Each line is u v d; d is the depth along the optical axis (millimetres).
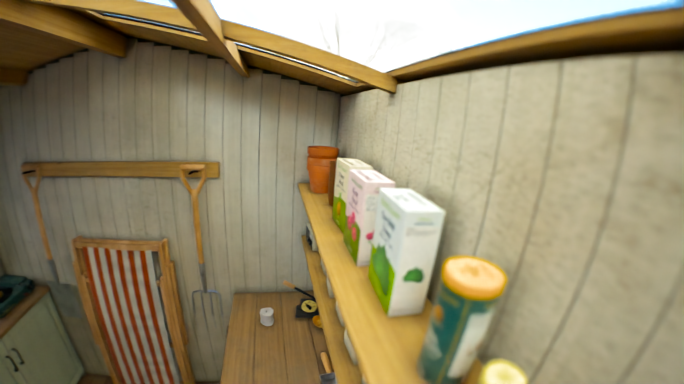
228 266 1542
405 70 662
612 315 210
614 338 203
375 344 439
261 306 1498
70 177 1162
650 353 163
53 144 1087
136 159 1246
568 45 259
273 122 1376
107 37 902
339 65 702
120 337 1356
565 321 266
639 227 193
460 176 489
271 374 1059
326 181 1296
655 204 178
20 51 725
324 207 1124
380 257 570
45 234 1124
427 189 606
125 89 1134
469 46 418
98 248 1241
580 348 240
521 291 340
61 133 1089
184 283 1501
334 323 903
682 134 151
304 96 1375
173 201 1360
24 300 1071
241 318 1377
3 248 1114
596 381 211
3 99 920
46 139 1067
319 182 1292
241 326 1319
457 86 488
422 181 623
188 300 1537
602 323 220
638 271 190
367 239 679
